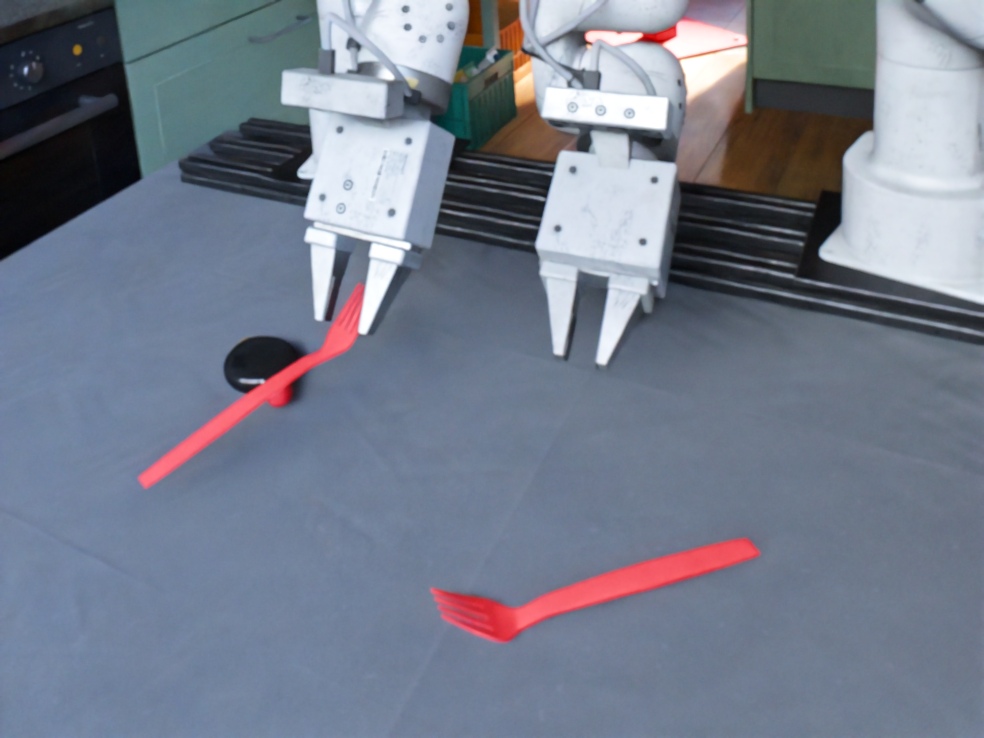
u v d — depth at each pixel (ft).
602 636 1.743
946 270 2.464
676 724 1.577
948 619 1.711
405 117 2.370
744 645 1.700
